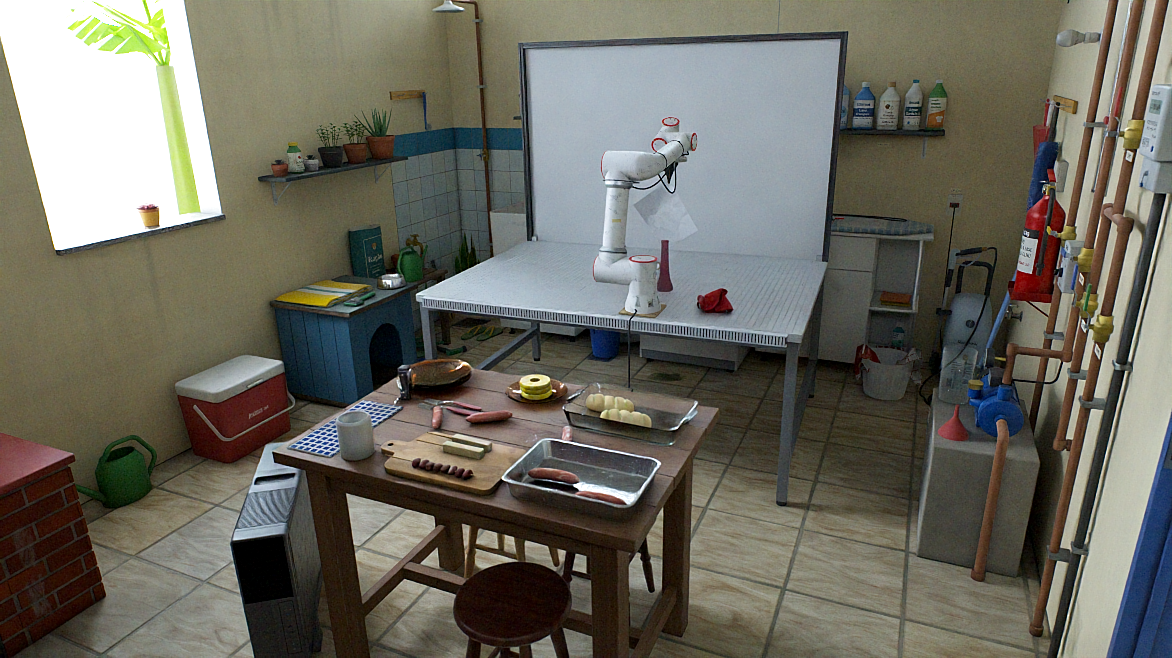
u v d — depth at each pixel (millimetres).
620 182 2975
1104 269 2240
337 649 2209
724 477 3250
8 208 2759
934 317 4358
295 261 4084
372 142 4391
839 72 3476
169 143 5566
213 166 3546
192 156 3580
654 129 3916
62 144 5522
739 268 3684
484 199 5373
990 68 3865
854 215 4348
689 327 2889
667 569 2276
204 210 3660
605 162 2987
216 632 2400
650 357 4510
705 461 3385
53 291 2940
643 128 3936
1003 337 4238
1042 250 2818
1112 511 1863
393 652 2308
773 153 3730
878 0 3978
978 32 3838
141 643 2359
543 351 4748
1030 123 3867
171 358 3456
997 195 4031
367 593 2282
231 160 3630
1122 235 1898
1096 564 1940
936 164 4107
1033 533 2779
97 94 5712
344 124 4304
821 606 2462
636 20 4537
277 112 3851
